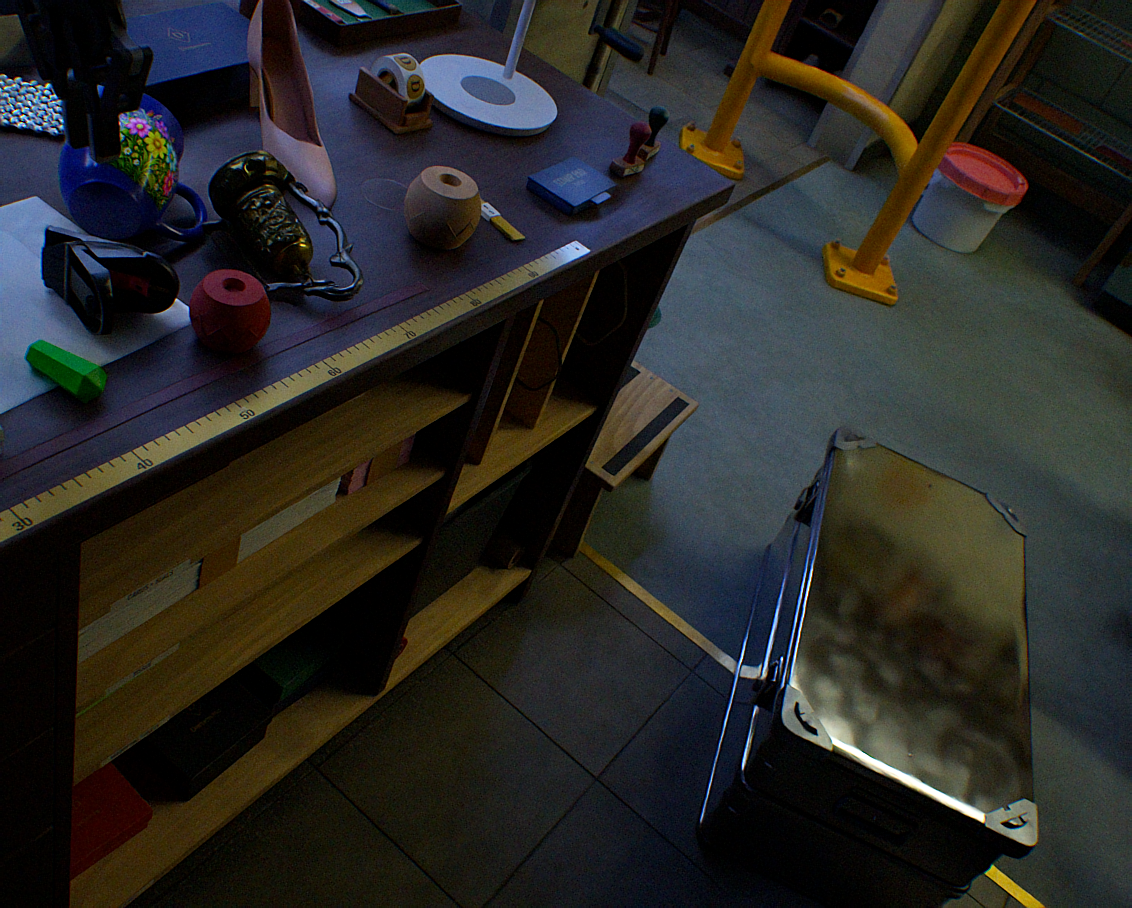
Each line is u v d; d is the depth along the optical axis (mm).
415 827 1675
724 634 2169
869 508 2024
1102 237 4241
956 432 2985
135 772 1498
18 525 743
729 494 2490
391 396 1250
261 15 1133
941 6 3694
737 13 4724
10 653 853
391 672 1743
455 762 1778
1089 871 2020
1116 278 3726
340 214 1139
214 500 1061
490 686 1908
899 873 1685
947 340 3354
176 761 1459
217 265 1015
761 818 1725
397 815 1680
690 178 1459
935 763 1621
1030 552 2688
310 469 1130
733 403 2757
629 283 1614
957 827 1576
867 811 1624
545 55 1857
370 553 1417
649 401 2257
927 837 1630
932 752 1635
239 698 1554
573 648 2025
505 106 1405
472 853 1673
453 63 1451
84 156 930
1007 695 1775
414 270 1107
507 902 1634
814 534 1944
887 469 2133
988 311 3589
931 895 1702
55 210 999
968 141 4385
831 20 4314
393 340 1014
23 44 1149
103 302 858
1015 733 1718
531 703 1907
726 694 2059
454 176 1131
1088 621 2560
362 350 990
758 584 2287
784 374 2928
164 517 1028
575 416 1704
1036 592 2579
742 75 3557
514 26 1726
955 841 1615
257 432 893
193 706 1523
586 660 2014
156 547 1000
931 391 3102
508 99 1422
